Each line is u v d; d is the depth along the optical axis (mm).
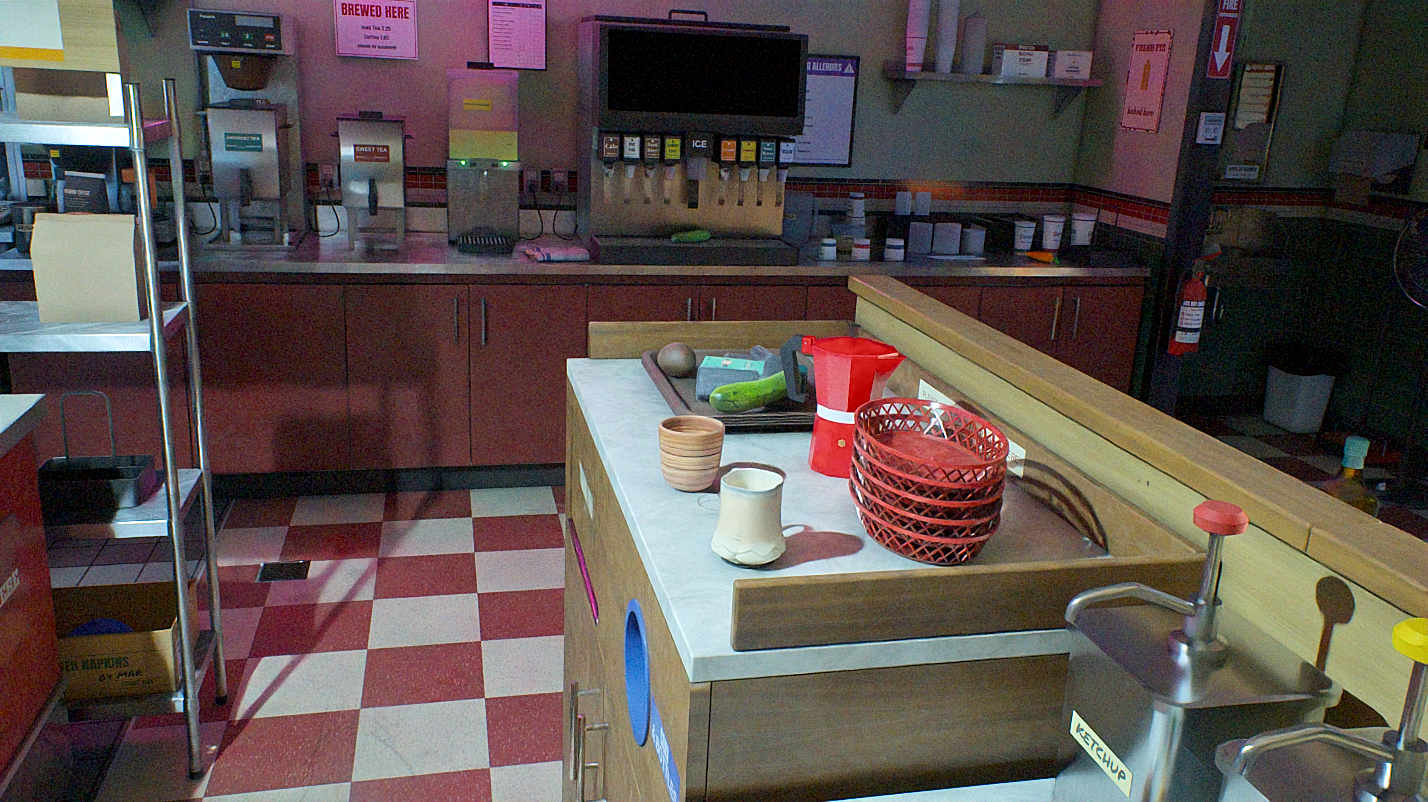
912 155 5063
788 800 1154
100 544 3739
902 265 4436
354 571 3627
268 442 4047
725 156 4215
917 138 5046
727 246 4286
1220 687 966
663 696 1228
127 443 3939
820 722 1136
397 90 4498
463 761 2688
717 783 1129
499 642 3233
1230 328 5699
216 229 4460
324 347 3997
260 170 4015
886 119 4988
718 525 1284
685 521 1395
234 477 4133
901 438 1461
